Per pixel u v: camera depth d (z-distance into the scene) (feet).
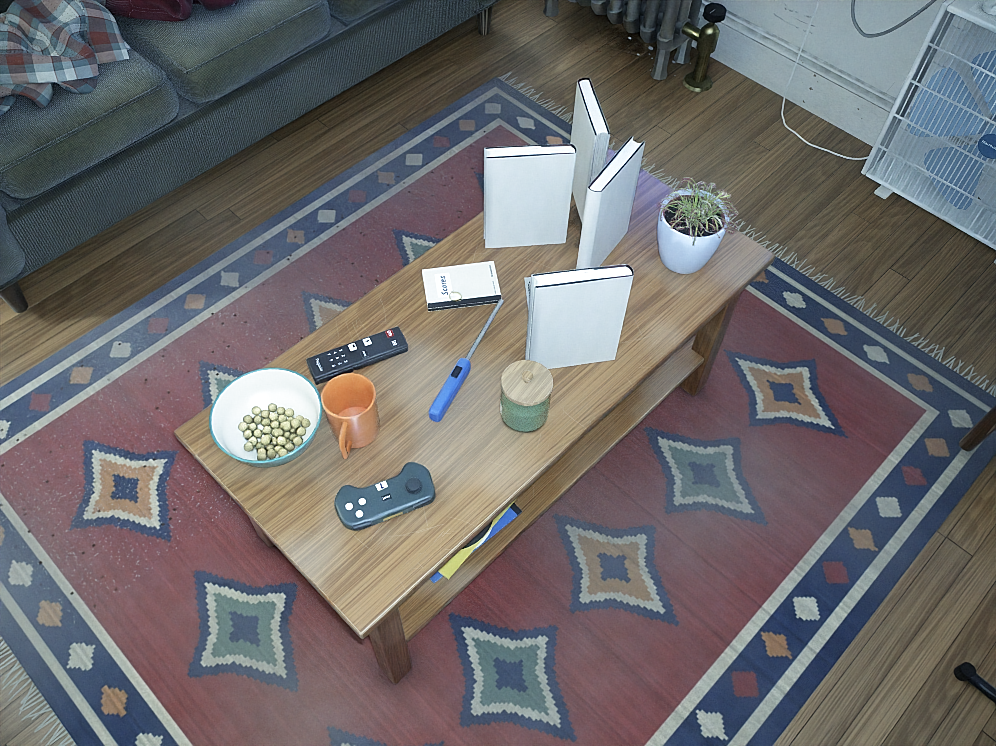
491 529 5.206
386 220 7.285
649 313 4.989
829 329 6.697
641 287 5.097
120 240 7.145
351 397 4.511
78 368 6.409
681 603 5.466
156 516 5.754
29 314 6.704
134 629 5.332
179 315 6.696
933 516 5.823
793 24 7.798
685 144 7.883
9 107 6.015
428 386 4.690
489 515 4.271
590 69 8.472
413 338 4.869
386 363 4.771
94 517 5.745
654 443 6.112
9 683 5.152
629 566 5.599
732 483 5.943
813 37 7.732
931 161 7.285
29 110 6.072
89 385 6.326
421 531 4.218
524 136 7.892
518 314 4.974
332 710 5.080
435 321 4.938
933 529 5.770
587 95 4.984
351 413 4.561
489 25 8.686
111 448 6.036
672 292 5.079
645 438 6.134
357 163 7.667
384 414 4.587
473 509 4.286
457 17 8.169
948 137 6.853
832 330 6.692
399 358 4.791
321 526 4.226
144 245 7.117
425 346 4.839
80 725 5.016
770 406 6.297
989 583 5.582
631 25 8.219
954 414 6.277
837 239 7.249
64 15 6.242
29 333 6.603
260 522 4.234
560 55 8.589
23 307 6.688
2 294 6.481
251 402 4.539
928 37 6.502
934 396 6.363
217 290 6.840
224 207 7.369
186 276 6.916
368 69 7.732
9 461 5.970
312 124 7.973
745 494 5.898
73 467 5.950
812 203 7.482
